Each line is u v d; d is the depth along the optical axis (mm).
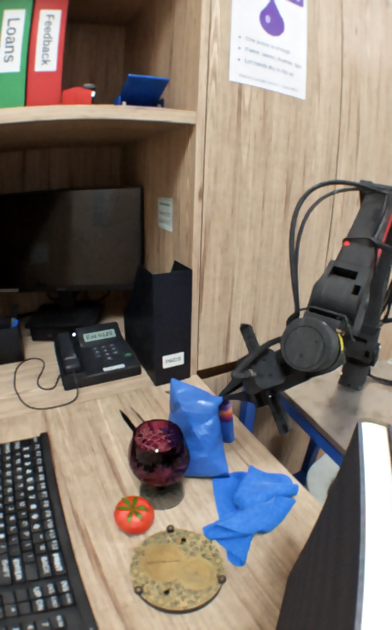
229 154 638
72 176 1000
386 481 190
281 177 719
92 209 872
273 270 810
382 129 817
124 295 1243
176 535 401
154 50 690
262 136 656
